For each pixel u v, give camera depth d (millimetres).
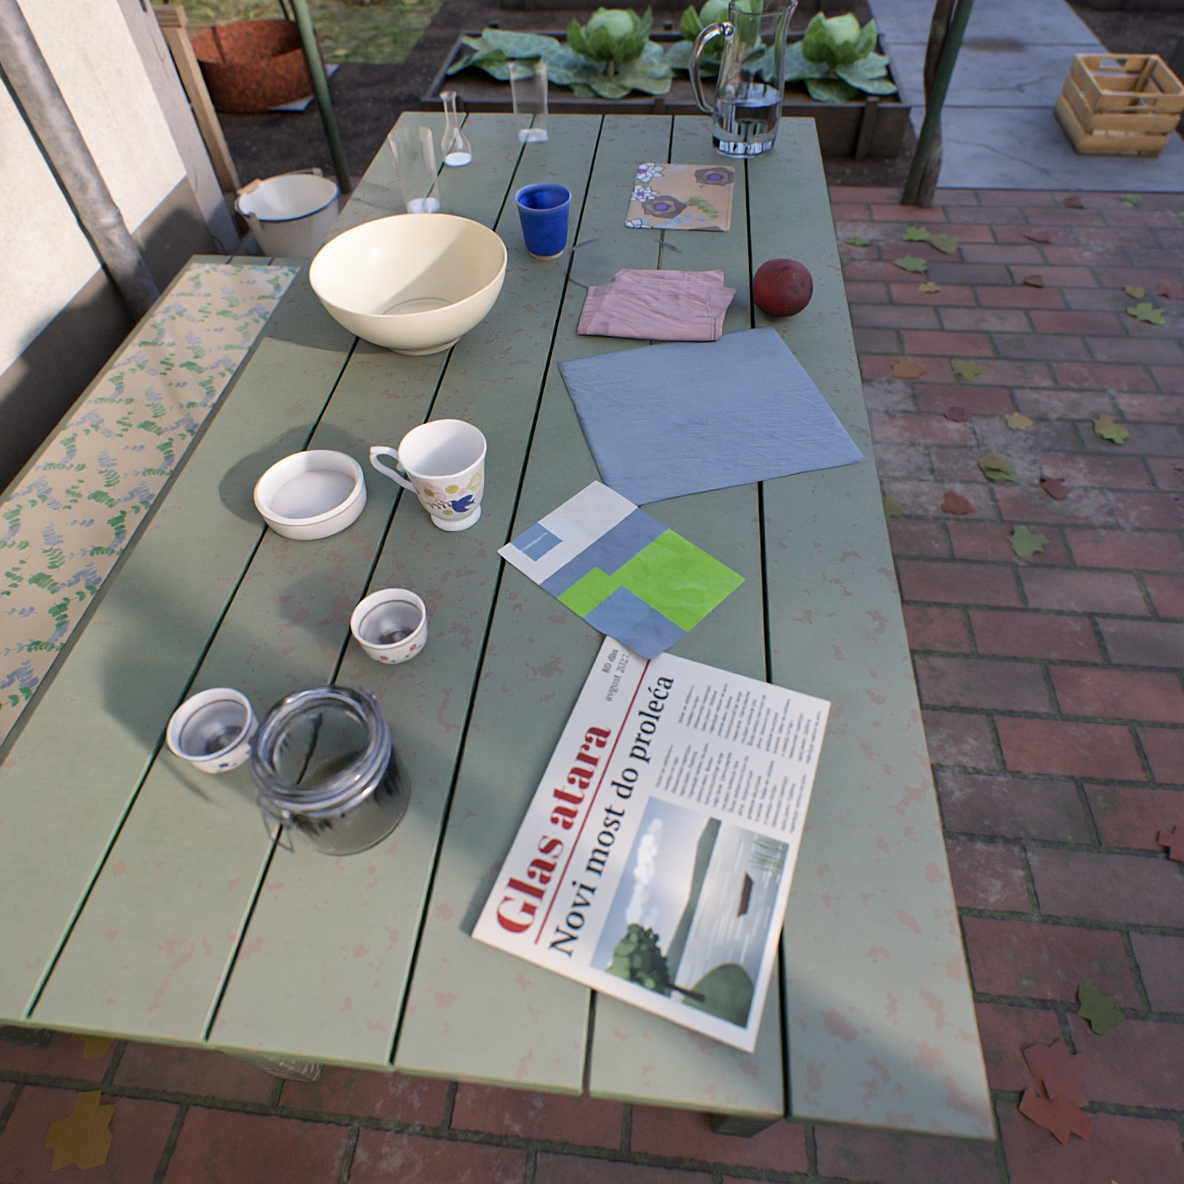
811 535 829
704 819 633
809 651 738
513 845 624
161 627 777
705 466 896
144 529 1296
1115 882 1330
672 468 895
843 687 713
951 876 1343
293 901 608
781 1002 570
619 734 683
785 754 667
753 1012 546
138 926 600
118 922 602
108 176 1912
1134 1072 1160
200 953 587
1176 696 1547
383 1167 1115
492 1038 546
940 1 2359
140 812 657
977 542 1809
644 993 555
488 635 781
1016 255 2575
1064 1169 1092
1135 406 2090
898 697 705
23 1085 1190
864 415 946
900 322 2359
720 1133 1121
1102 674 1582
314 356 1053
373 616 745
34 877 625
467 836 636
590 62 3213
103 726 709
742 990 555
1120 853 1360
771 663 732
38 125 1639
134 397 1516
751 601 776
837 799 647
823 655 735
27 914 608
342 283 1059
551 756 678
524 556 820
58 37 1733
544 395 987
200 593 803
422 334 958
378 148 3225
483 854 627
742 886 600
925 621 1676
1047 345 2268
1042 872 1343
